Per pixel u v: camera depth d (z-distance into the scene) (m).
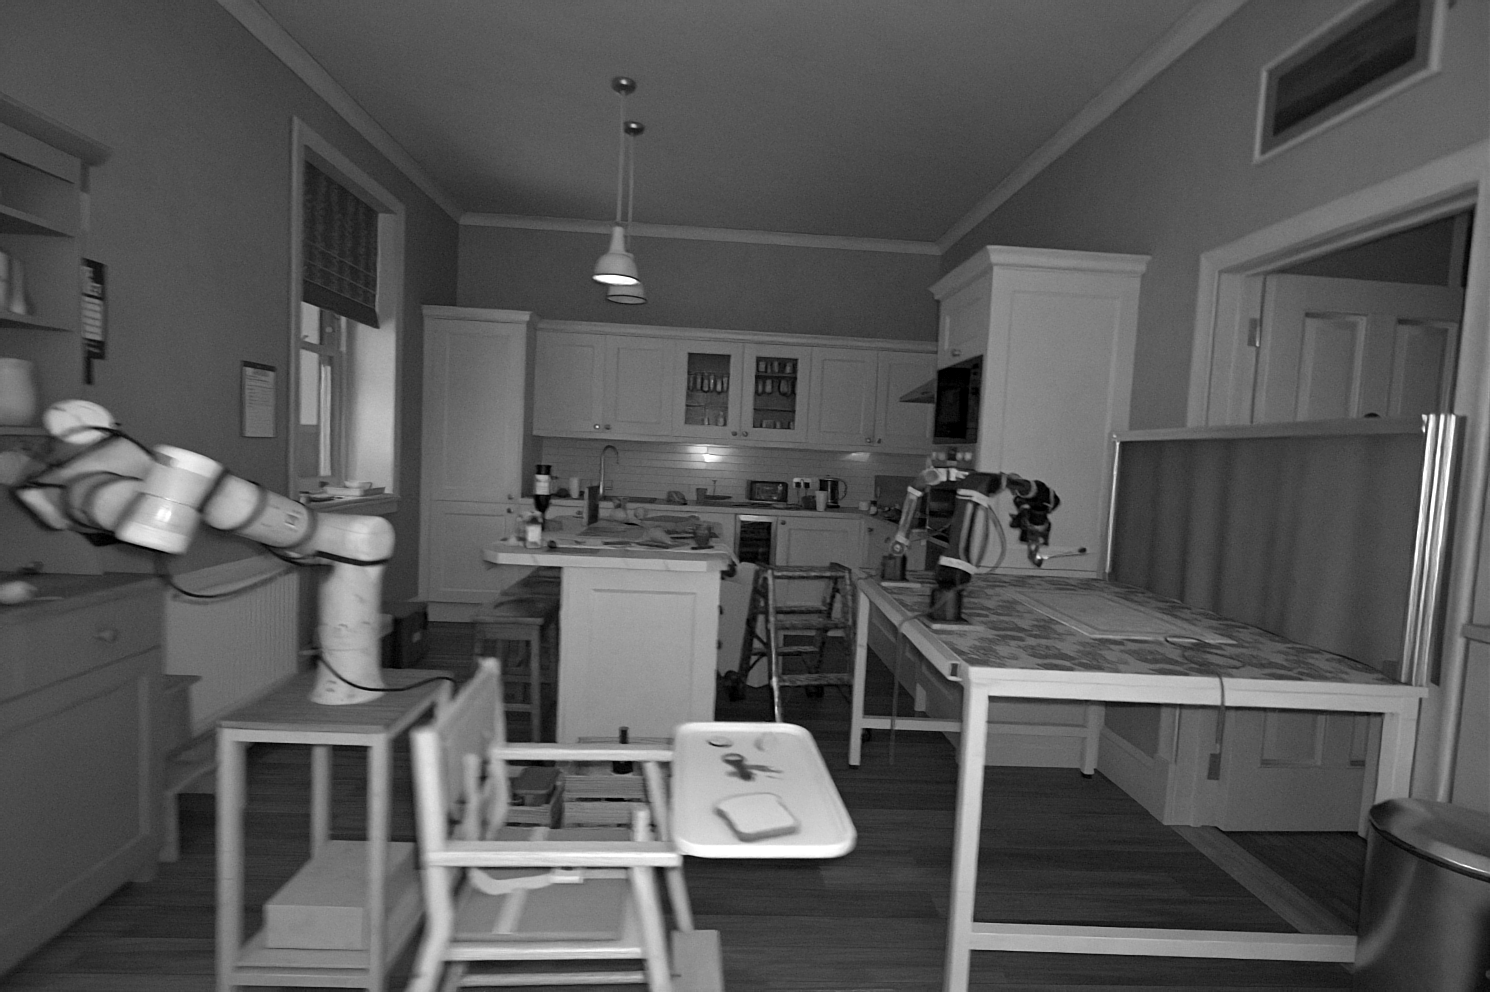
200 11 2.672
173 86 2.557
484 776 2.555
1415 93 1.848
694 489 5.672
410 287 4.640
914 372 5.365
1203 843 2.523
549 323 5.171
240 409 3.006
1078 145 3.570
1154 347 2.885
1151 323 2.912
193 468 1.280
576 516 3.872
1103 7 2.648
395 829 2.367
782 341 5.268
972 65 3.077
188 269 2.671
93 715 1.805
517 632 2.693
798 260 5.601
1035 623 2.080
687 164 4.295
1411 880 1.388
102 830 1.849
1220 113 2.566
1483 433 1.629
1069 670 1.613
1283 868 2.396
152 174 2.481
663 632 2.616
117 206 2.342
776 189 4.630
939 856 2.366
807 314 5.632
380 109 3.769
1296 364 2.509
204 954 1.765
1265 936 1.692
